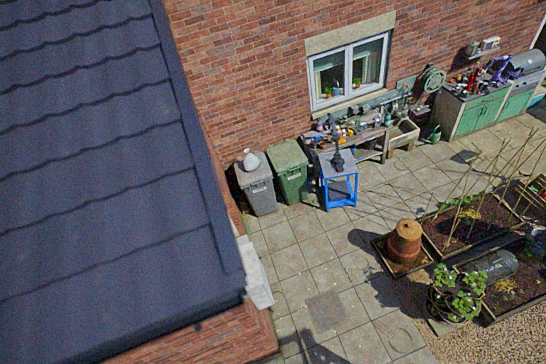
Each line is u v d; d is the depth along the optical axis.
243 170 4.194
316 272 4.061
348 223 4.485
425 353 3.265
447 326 3.366
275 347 3.144
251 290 2.492
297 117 4.480
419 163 5.031
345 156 4.224
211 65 3.502
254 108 4.115
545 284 3.280
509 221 3.973
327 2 3.440
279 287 4.005
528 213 4.144
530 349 3.147
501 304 3.220
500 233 3.863
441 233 4.012
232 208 4.083
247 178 4.084
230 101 3.914
